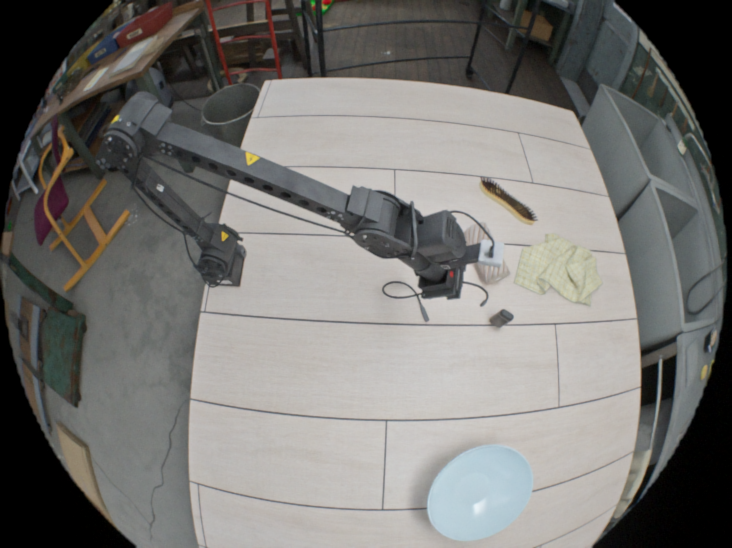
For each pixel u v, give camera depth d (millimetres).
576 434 698
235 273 819
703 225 854
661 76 930
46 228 1177
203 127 2061
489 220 942
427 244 489
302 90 1151
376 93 1146
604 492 598
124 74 1120
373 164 1009
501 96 1176
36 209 1227
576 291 840
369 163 1010
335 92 1145
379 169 1002
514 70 1727
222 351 784
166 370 1439
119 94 2355
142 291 1594
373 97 1136
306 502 645
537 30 2286
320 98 1131
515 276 874
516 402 744
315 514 632
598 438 684
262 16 2774
